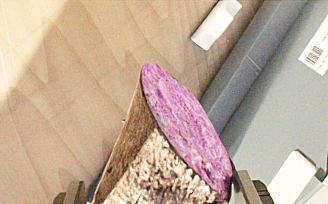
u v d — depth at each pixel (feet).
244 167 1.509
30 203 1.472
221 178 0.731
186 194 0.676
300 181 1.357
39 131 1.369
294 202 1.353
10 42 1.204
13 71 1.244
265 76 1.564
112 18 1.321
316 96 1.411
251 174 1.483
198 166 0.694
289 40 1.543
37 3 1.193
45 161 1.428
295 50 1.514
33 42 1.235
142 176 0.691
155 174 0.681
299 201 1.344
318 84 1.419
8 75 1.242
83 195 0.766
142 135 0.697
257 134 1.514
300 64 1.485
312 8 1.520
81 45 1.311
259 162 1.476
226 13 1.460
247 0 1.544
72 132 1.430
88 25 1.293
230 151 1.568
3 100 1.267
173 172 0.673
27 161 1.395
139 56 1.427
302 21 1.531
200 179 0.664
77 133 1.441
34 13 1.201
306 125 1.404
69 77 1.338
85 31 1.297
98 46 1.339
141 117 0.706
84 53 1.327
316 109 1.397
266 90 1.544
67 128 1.414
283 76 1.515
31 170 1.417
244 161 1.517
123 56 1.398
